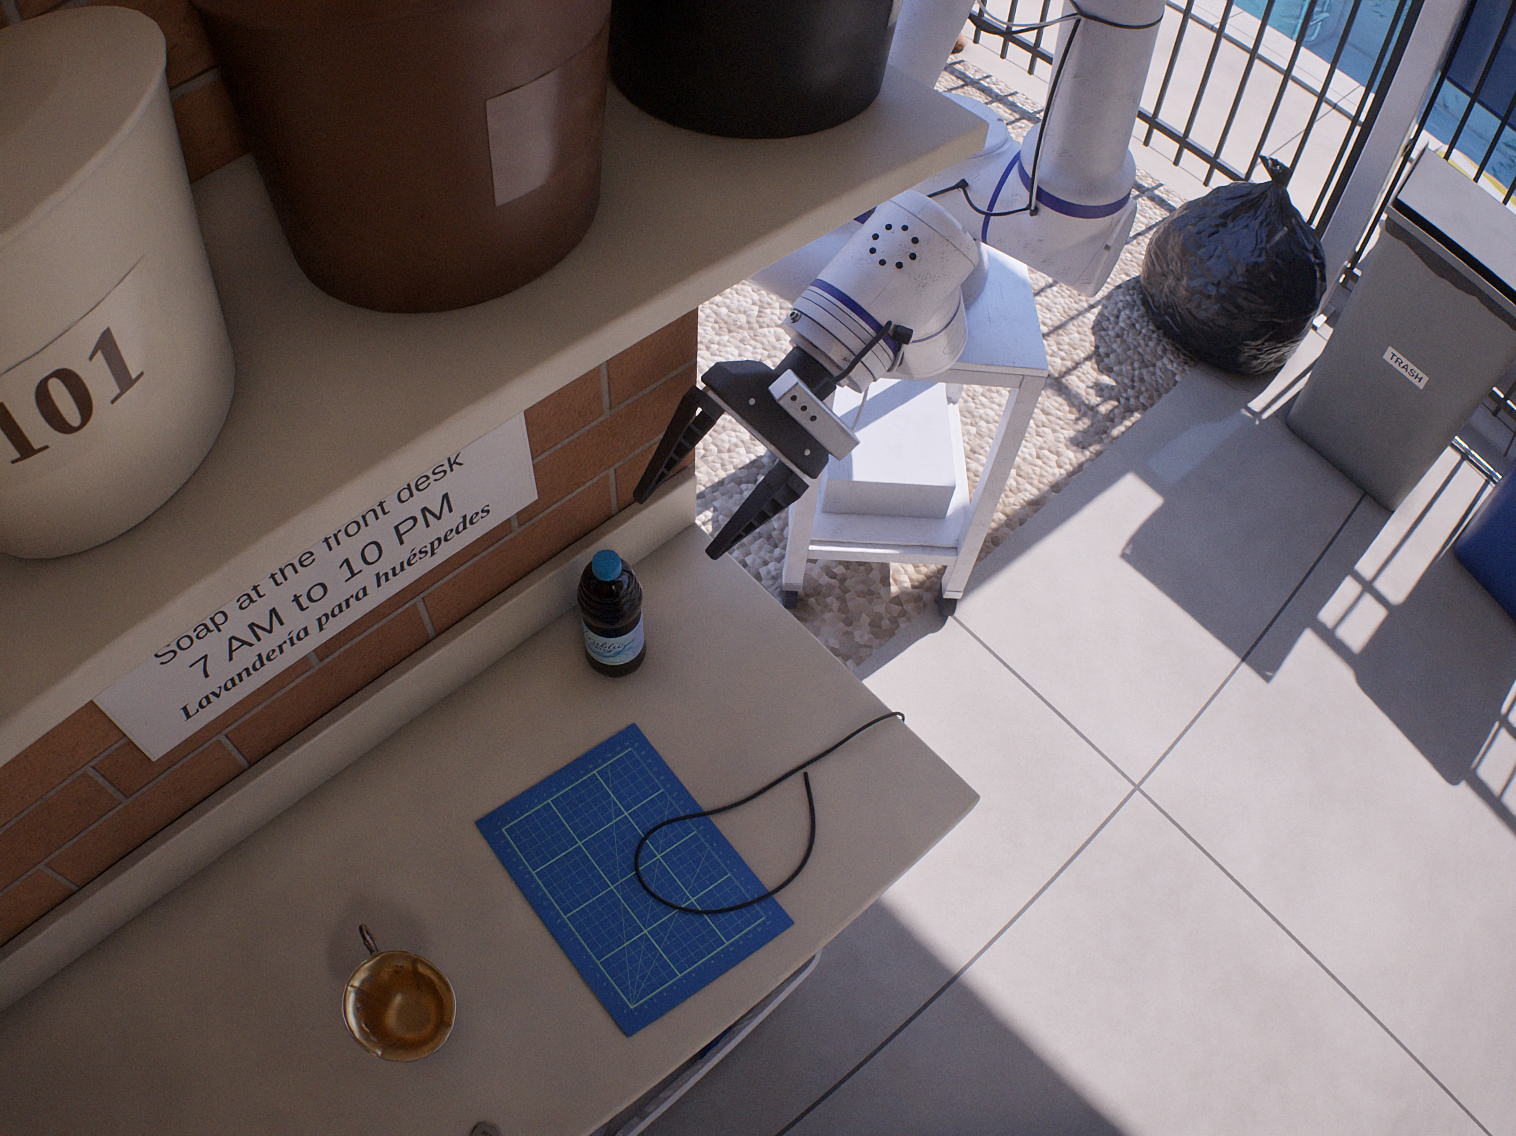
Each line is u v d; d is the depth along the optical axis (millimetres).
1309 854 1824
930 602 2137
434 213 390
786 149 508
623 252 462
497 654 1030
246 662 783
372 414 408
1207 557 2214
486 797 960
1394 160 2178
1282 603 2151
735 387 903
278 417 407
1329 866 1808
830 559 1978
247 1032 816
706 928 897
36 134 264
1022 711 2005
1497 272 1731
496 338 431
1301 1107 1535
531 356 426
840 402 1999
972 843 1856
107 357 313
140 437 349
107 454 339
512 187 397
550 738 996
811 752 996
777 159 503
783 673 1041
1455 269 1787
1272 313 2319
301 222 403
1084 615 2127
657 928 895
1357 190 2321
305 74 326
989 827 1873
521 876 917
